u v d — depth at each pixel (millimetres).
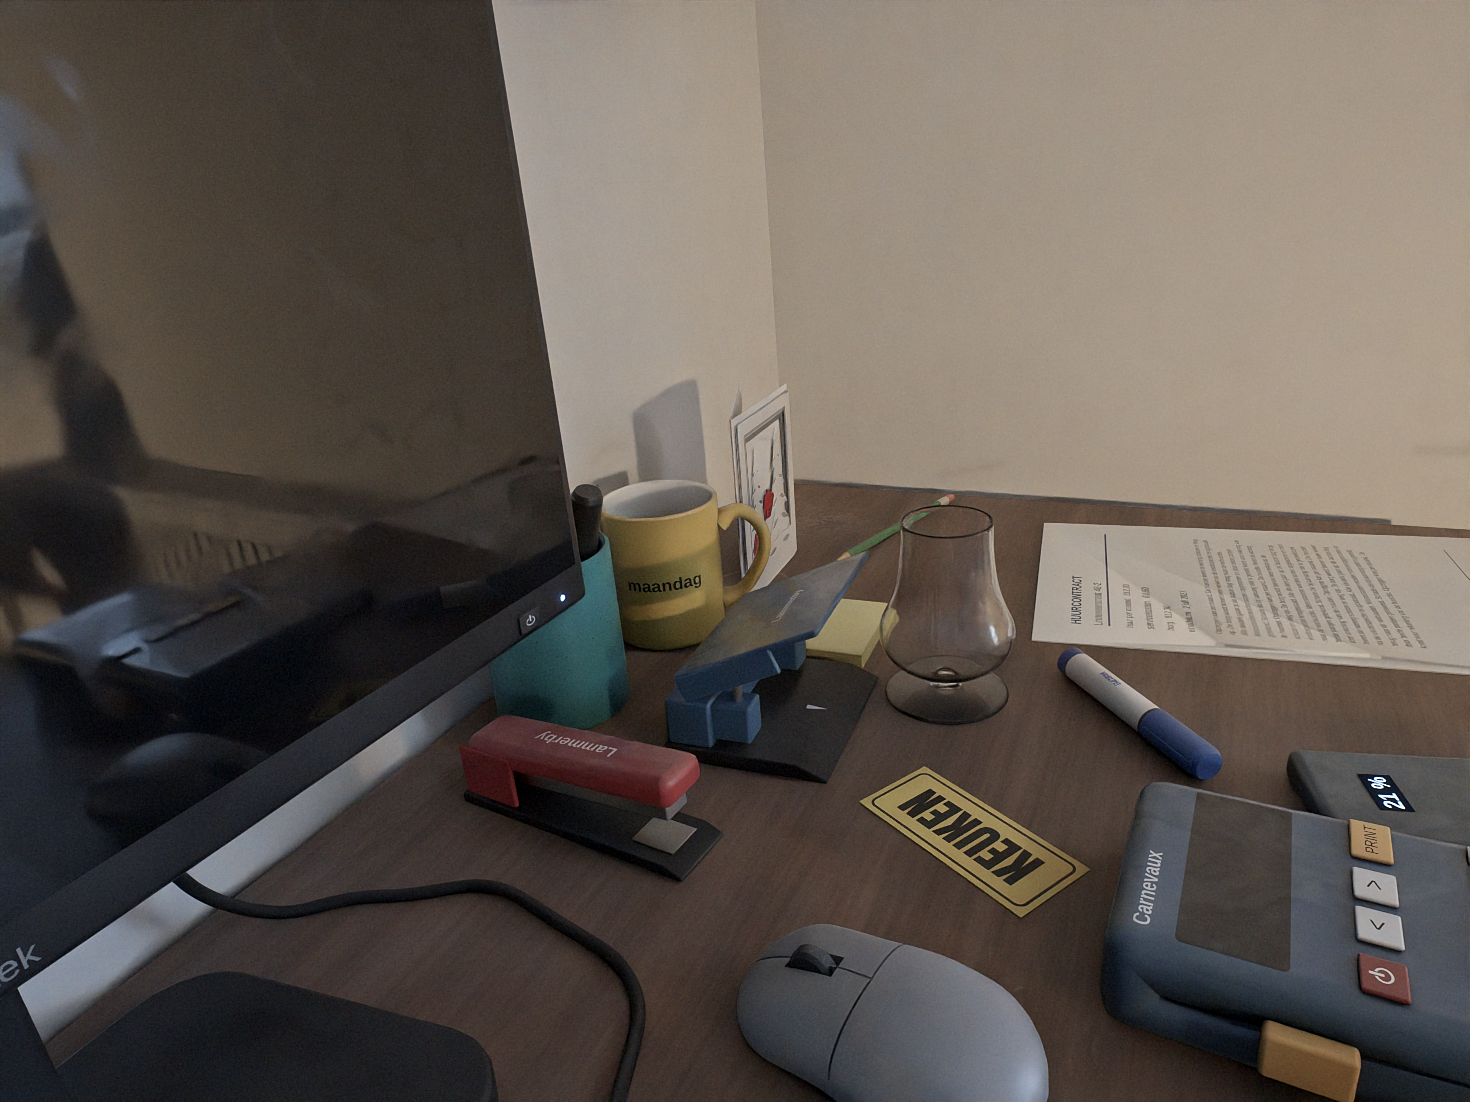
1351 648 571
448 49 353
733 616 551
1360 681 539
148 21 262
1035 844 434
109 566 267
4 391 241
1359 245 730
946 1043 302
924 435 931
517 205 394
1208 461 831
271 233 299
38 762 257
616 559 618
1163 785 402
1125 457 859
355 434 335
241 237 290
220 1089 336
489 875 445
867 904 409
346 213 322
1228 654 575
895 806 467
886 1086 298
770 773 498
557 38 610
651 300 741
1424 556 678
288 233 304
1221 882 348
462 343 375
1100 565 705
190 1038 357
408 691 370
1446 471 762
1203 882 349
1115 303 815
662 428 774
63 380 252
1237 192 750
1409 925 325
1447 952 314
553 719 544
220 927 428
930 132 827
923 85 815
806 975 336
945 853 433
